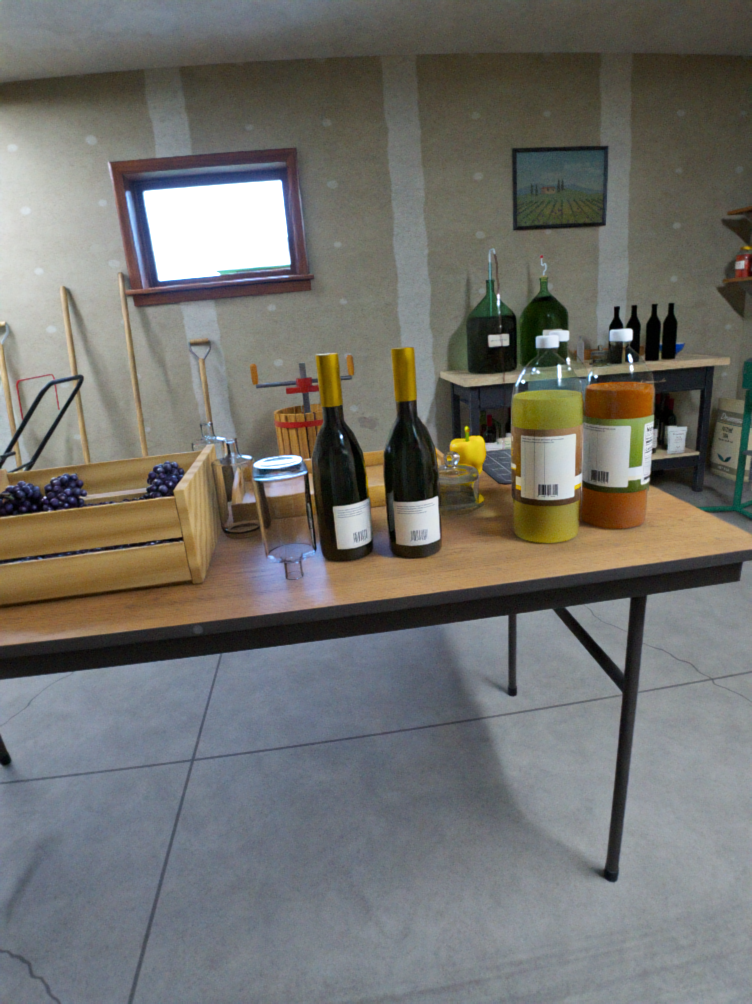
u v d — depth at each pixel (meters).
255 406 3.256
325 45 2.626
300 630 0.776
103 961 0.996
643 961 0.928
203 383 3.110
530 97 2.923
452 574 0.800
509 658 1.616
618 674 0.972
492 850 1.171
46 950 1.018
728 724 1.454
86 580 0.807
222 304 3.063
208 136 2.802
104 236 2.884
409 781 1.374
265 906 1.088
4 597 0.795
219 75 2.722
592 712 1.553
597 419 0.867
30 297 2.927
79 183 2.792
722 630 1.874
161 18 2.241
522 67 2.873
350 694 1.724
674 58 2.939
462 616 0.800
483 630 2.012
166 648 0.759
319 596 0.768
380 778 1.391
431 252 3.112
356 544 0.865
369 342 3.224
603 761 1.379
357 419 3.353
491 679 1.738
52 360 3.039
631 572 0.780
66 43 2.338
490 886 1.093
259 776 1.427
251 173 3.008
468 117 2.920
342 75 2.789
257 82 2.752
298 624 0.772
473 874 1.121
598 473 0.890
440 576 0.797
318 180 2.930
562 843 1.170
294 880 1.139
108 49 2.438
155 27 2.305
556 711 1.571
